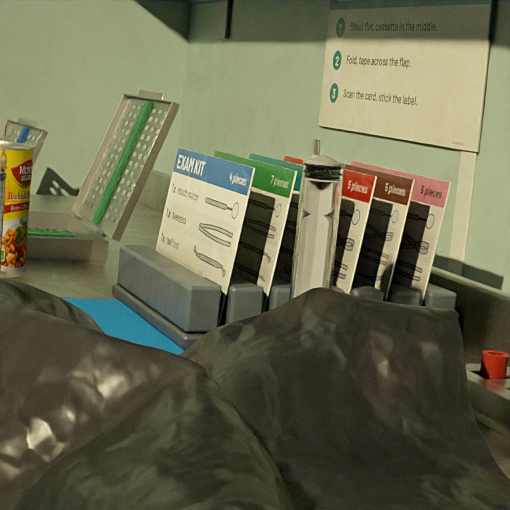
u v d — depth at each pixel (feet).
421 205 2.641
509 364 2.472
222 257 2.436
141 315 2.607
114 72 5.157
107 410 1.418
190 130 5.178
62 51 5.052
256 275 2.492
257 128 4.462
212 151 4.909
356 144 3.701
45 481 1.265
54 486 1.226
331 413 1.818
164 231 2.797
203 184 2.611
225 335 2.015
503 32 2.952
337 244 2.581
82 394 1.435
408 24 3.382
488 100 3.012
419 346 1.925
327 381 1.856
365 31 3.632
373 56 3.579
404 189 2.539
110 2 5.094
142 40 5.180
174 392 1.359
